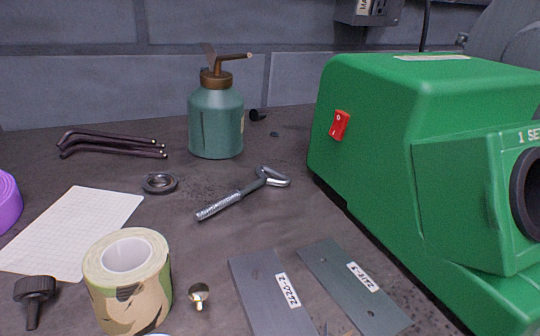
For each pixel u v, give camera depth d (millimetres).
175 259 266
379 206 284
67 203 313
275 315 220
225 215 319
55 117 454
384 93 259
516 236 199
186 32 473
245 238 294
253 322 215
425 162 234
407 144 248
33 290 208
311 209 339
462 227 216
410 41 670
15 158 373
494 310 205
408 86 238
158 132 461
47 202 313
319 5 543
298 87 606
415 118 238
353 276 263
